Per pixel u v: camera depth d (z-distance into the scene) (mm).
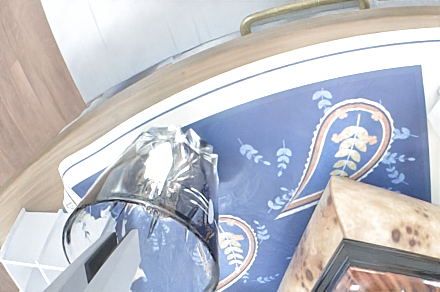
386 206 175
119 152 167
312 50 138
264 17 202
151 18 185
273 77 149
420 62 146
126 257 93
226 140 178
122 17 172
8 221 181
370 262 161
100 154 164
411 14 123
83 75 206
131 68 222
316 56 141
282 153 191
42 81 578
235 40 144
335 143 189
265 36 133
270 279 296
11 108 584
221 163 191
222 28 214
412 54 142
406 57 144
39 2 325
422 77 154
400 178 215
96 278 72
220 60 135
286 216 236
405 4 522
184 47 221
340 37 133
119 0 155
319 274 188
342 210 163
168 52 221
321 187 217
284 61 142
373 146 193
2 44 350
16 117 627
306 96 161
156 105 148
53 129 752
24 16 328
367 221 167
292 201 224
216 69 139
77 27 157
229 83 147
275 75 148
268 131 177
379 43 137
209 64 136
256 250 263
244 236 248
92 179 178
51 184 169
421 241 179
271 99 160
